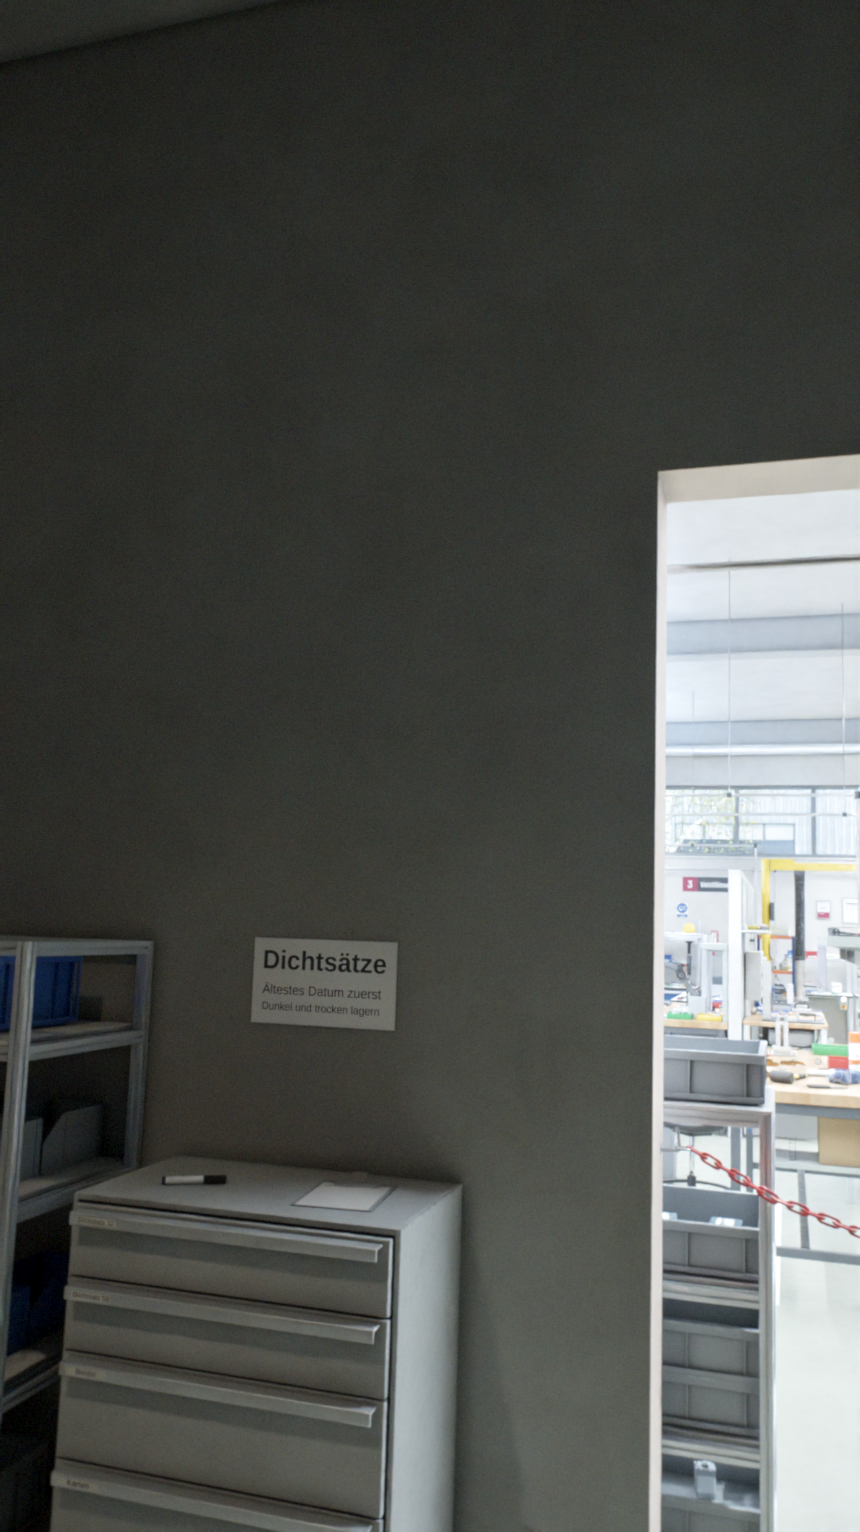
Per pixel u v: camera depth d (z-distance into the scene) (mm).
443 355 2833
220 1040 2772
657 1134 2534
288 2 3103
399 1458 2133
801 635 8826
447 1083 2597
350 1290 2144
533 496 2717
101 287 3164
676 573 2853
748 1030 9229
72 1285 2285
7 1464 2529
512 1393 2469
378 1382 2106
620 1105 2480
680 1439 2635
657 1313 2512
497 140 2866
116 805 2940
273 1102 2712
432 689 2729
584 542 2666
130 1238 2287
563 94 2829
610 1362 2419
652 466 2642
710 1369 2666
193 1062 2786
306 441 2915
